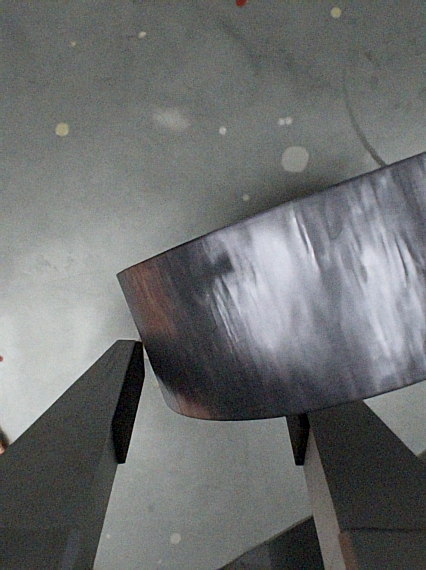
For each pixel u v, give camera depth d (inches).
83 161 7.05
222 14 6.83
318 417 3.71
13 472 3.17
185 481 7.49
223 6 6.82
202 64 6.90
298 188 7.04
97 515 3.25
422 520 2.87
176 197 7.08
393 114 6.93
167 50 6.88
